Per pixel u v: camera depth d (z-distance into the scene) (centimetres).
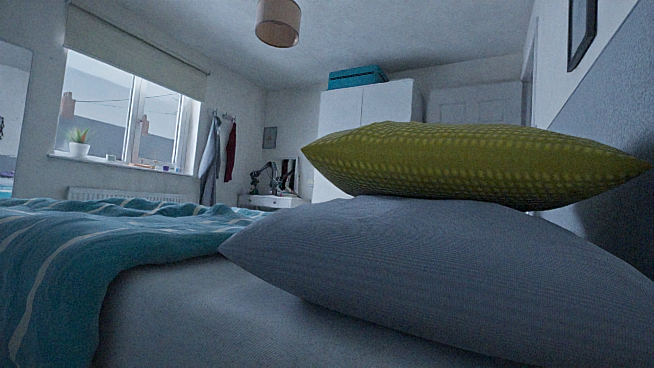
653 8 35.7
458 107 288.1
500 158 36.4
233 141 364.8
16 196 203.5
